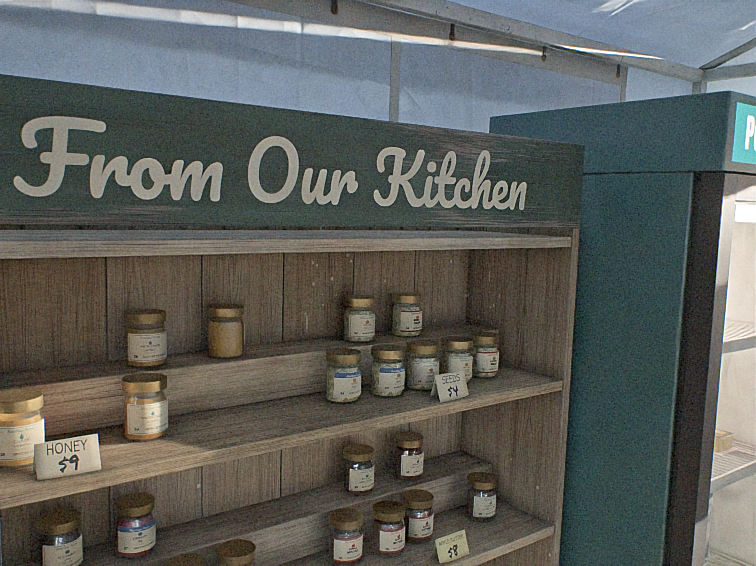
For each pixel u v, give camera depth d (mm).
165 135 967
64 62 1227
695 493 1403
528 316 1643
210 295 1372
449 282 1757
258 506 1469
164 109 962
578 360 1612
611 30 2063
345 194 1158
